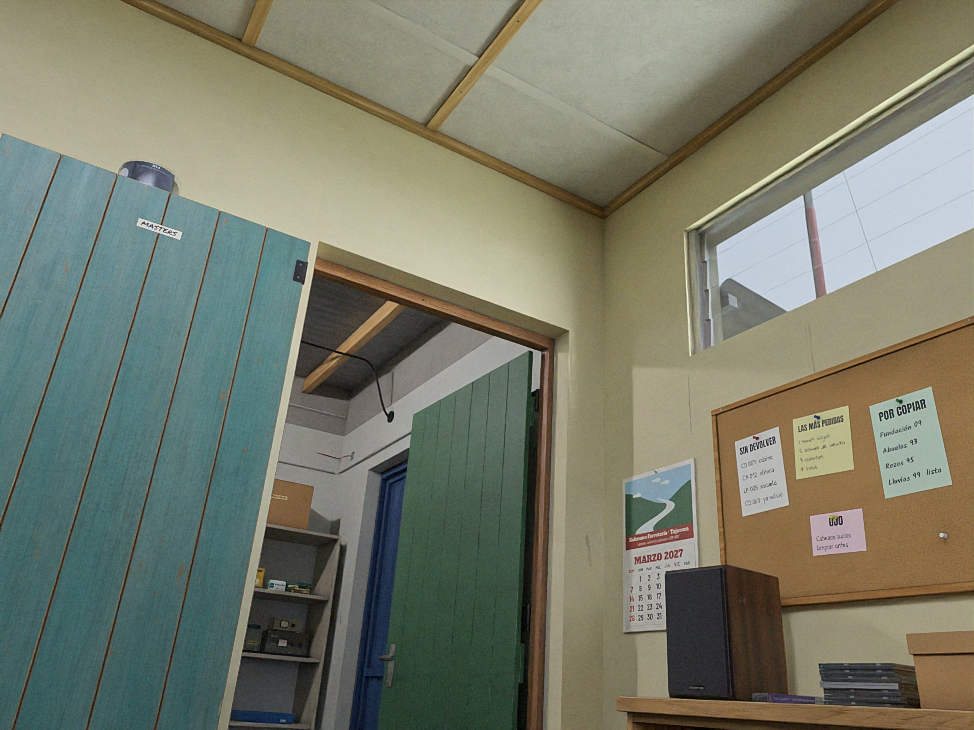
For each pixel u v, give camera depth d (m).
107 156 1.908
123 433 1.323
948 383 1.527
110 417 1.321
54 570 1.204
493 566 2.456
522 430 2.537
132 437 1.329
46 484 1.236
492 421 2.721
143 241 1.454
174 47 2.112
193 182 2.009
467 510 2.695
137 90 2.010
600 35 2.107
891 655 1.494
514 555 2.374
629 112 2.369
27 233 1.347
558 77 2.257
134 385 1.359
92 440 1.294
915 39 1.840
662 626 2.026
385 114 2.405
